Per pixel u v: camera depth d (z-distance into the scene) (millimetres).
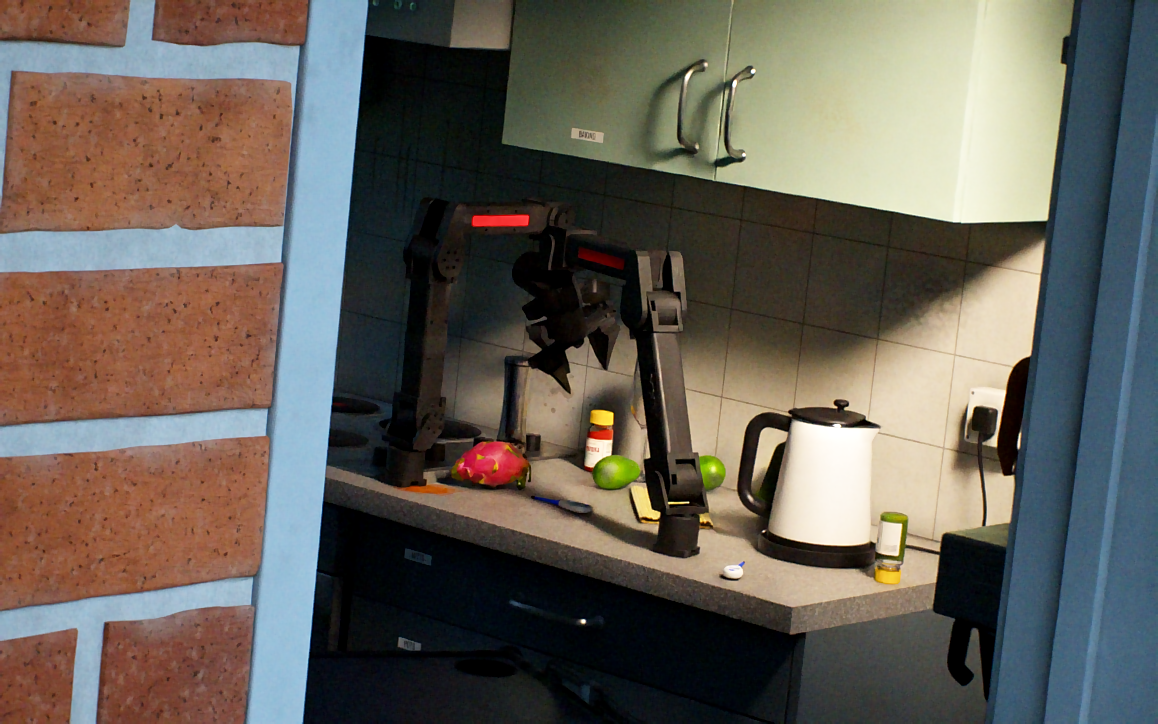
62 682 1132
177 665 1175
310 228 1186
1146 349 2096
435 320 5004
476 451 5047
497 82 5591
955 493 4992
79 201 1101
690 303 5327
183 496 1160
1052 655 2141
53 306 1098
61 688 1132
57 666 1129
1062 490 2143
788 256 5187
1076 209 2126
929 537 5029
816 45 4731
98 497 1129
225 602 1191
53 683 1129
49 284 1097
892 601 4631
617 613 4709
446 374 5705
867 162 4680
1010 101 4641
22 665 1117
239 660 1198
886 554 4654
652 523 4936
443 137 5683
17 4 1063
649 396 4739
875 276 5074
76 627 1136
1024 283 4890
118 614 1151
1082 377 2129
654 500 4705
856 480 4748
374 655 3332
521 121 5126
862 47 4676
